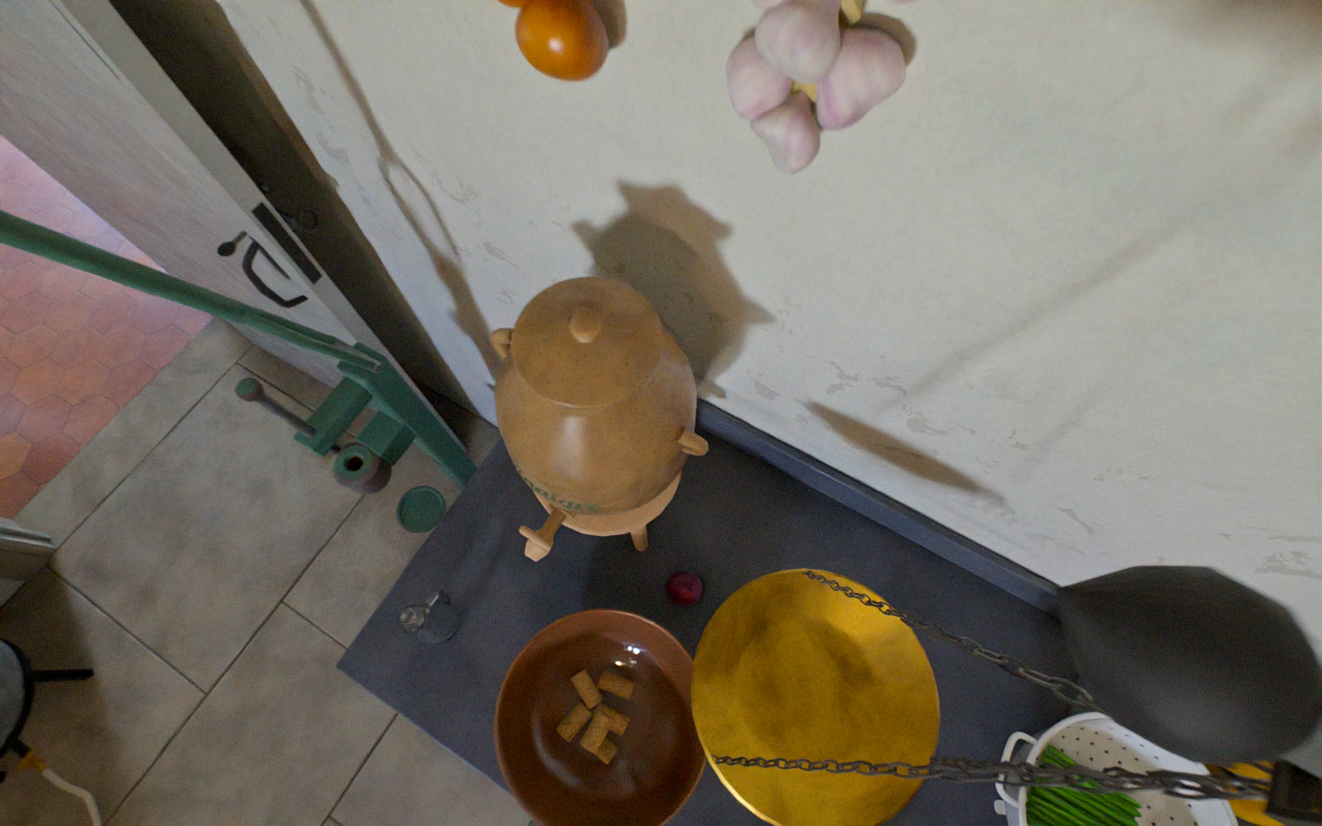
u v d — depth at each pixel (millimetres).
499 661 802
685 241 592
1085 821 687
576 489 532
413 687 790
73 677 1523
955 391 563
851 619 587
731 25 379
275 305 1234
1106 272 383
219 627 1630
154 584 1676
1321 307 332
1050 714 773
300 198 1079
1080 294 407
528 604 832
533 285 863
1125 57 287
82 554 1710
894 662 568
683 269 634
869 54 310
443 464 1151
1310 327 344
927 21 319
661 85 448
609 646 777
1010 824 664
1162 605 110
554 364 451
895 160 397
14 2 583
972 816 729
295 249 902
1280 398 391
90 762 1500
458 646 810
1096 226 362
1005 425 565
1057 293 416
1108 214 352
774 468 909
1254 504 480
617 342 455
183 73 892
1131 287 383
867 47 311
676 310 711
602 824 664
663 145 499
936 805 733
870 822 504
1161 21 269
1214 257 341
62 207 2229
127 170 916
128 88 631
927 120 363
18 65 749
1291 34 248
